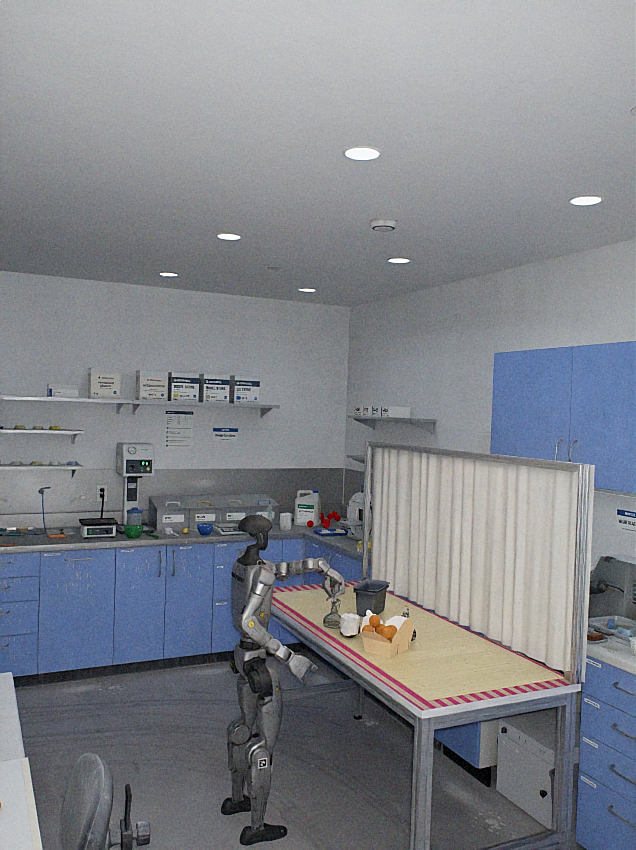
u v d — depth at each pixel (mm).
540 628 2919
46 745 3723
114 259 4309
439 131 2185
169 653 4764
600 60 1719
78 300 5038
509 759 3316
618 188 2668
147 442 5279
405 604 3699
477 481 3303
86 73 1878
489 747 3448
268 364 5668
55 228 3582
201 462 5460
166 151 2438
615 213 2993
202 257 4165
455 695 2526
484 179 2617
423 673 2729
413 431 5066
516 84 1858
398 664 2817
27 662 4385
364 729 4035
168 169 2624
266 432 5680
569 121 2079
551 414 3440
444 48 1688
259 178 2692
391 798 3325
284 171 2603
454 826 3116
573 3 1487
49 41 1717
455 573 3436
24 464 4869
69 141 2374
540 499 2934
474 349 4470
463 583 3377
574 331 3730
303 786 3404
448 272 4363
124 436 5206
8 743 1969
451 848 2958
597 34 1603
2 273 4823
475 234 3421
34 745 3719
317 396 5861
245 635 3041
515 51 1690
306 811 3194
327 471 5919
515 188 2709
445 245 3665
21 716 4054
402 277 4576
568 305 3771
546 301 3917
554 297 3863
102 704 4251
